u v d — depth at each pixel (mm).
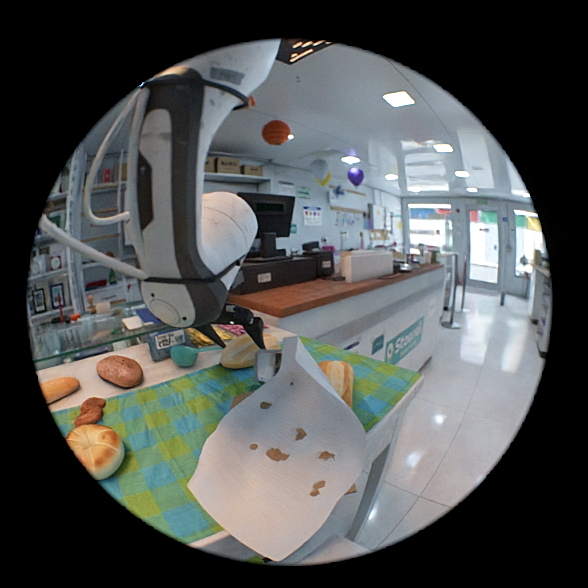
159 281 199
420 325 1660
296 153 2969
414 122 1718
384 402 363
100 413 300
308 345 605
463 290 3404
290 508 191
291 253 3649
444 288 3101
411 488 870
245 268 950
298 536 164
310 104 1621
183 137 132
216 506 183
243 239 285
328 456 252
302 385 354
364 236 5123
